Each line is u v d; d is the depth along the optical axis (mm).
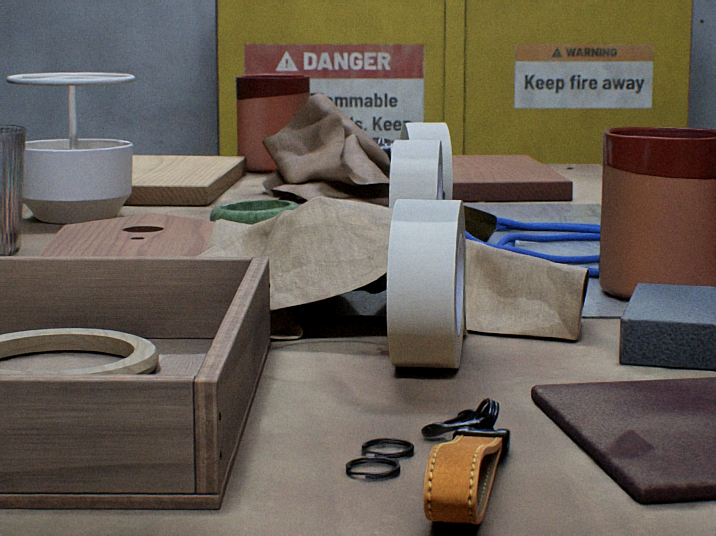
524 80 2767
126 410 540
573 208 1310
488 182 1362
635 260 900
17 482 546
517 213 1280
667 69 2761
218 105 2786
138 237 1087
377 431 646
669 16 2743
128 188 1243
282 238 842
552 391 681
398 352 726
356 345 804
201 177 1393
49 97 3266
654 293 819
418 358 729
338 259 816
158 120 3272
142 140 3281
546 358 775
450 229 716
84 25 3237
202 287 788
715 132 933
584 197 1395
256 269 755
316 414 672
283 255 832
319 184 1351
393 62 2764
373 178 1330
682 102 2771
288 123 1440
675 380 700
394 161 1016
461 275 774
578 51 2756
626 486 563
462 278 774
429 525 531
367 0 2745
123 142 1272
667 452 590
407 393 707
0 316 792
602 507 550
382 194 1347
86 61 3251
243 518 538
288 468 595
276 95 1560
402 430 647
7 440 543
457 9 2741
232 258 787
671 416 640
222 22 2756
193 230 1118
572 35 2752
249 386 671
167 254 1014
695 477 559
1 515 541
